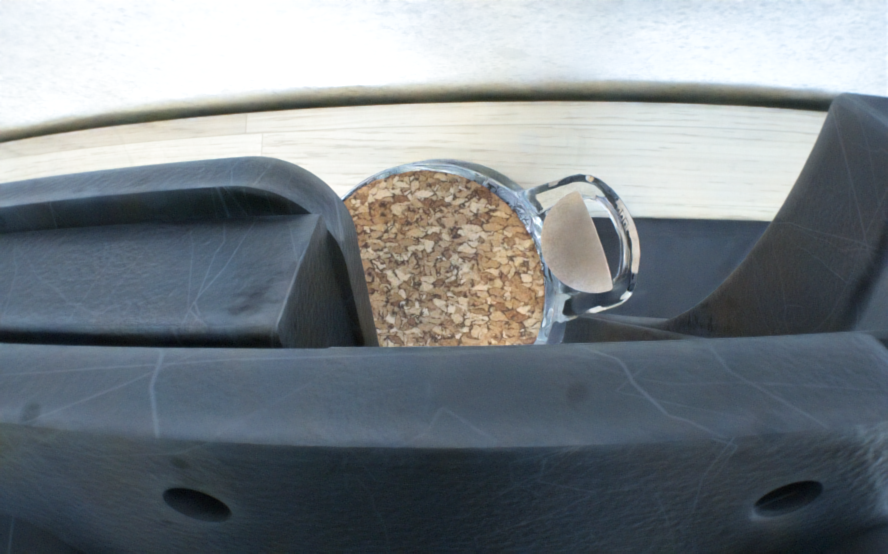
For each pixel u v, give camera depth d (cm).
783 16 14.8
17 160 26.4
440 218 12.2
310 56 20.3
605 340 10.2
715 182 21.1
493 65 21.2
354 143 23.3
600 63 20.5
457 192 12.1
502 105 22.4
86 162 25.6
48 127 28.6
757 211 20.9
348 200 12.6
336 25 17.5
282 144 23.9
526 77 22.5
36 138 26.2
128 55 19.0
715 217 21.1
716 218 21.1
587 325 11.6
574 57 20.0
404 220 12.3
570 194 11.5
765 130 20.8
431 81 23.4
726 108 21.0
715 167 21.1
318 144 23.6
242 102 26.2
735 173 21.0
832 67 18.1
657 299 21.4
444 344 12.1
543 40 18.5
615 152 21.7
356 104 27.0
